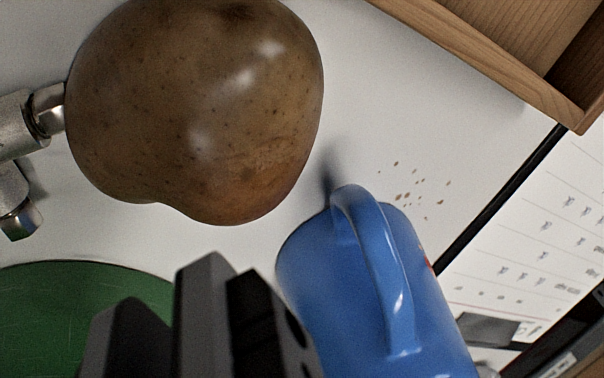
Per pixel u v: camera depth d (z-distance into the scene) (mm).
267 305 63
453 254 322
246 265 277
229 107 136
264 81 137
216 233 255
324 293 237
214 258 72
